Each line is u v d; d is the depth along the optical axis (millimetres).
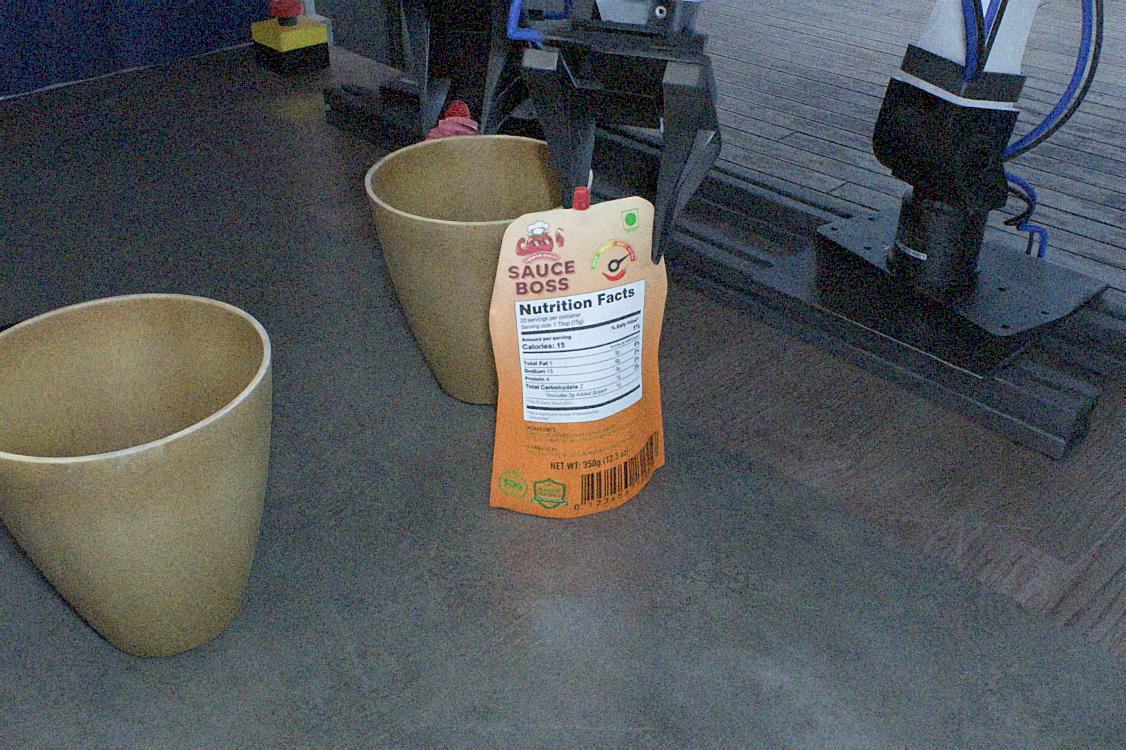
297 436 761
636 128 3554
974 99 737
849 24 4589
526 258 613
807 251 905
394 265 730
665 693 577
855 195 3132
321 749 545
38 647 598
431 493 711
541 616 622
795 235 1001
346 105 1191
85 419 609
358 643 603
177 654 595
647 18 570
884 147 803
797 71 4061
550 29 574
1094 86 3958
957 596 639
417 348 859
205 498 522
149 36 1419
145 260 977
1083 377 838
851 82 3963
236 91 1355
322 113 1294
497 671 588
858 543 676
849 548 672
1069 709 571
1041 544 679
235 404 511
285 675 584
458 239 685
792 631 614
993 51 742
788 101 3787
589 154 652
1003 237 2916
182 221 1044
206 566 551
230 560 565
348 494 709
